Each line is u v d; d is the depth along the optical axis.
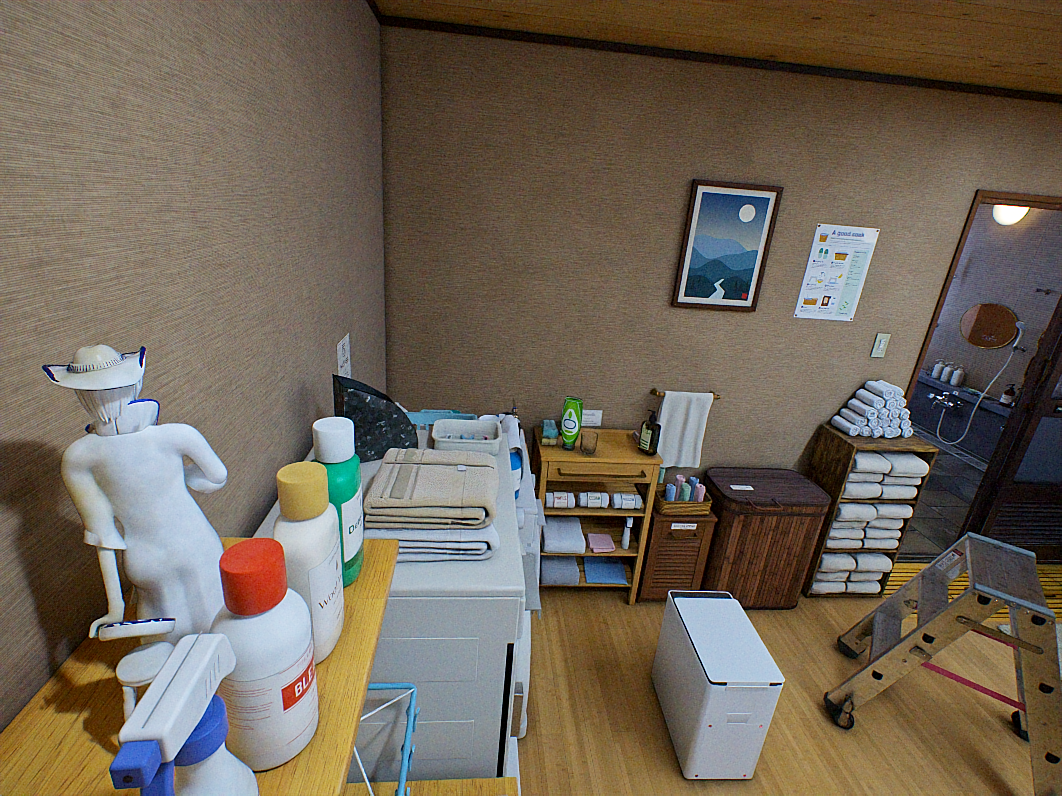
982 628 1.741
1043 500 3.061
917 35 1.703
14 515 0.461
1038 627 1.655
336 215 1.465
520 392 2.516
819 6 1.541
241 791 0.347
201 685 0.300
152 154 0.633
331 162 1.394
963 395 4.871
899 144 2.263
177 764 0.306
